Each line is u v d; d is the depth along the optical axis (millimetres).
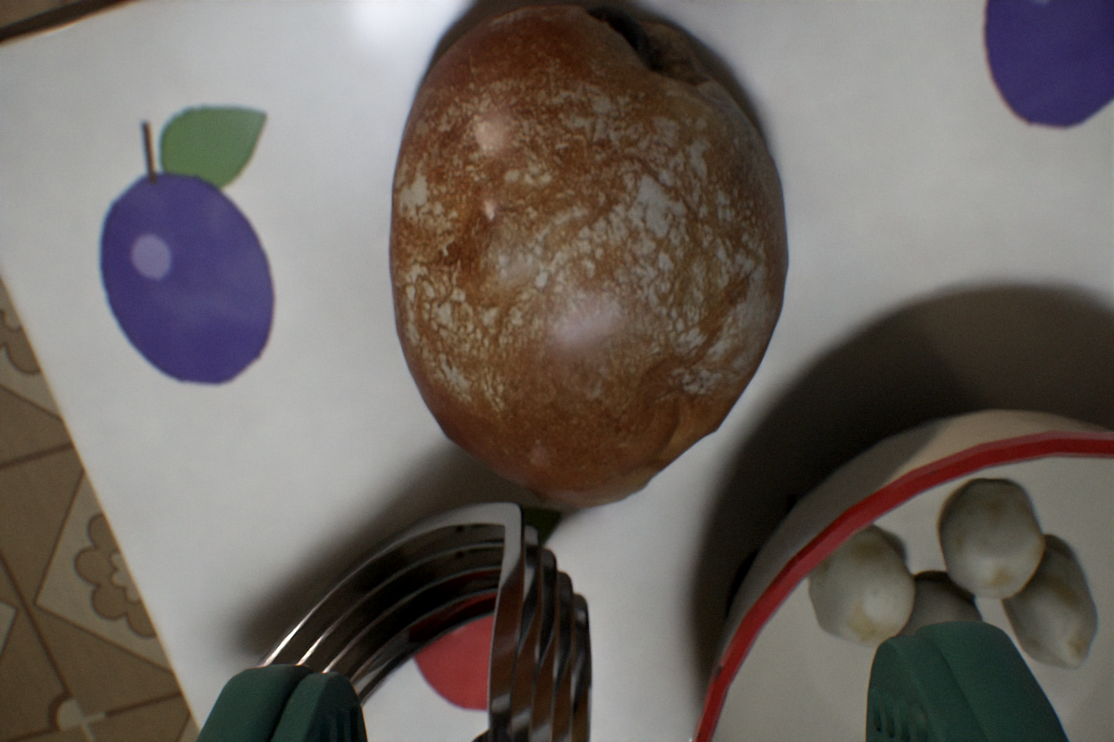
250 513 312
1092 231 290
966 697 82
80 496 1187
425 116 238
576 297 223
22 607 1241
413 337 247
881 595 307
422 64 264
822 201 283
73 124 266
